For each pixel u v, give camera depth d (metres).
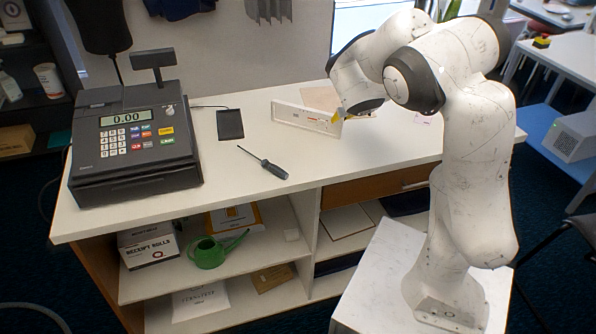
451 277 0.830
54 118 2.736
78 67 2.668
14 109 2.343
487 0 3.010
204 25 2.704
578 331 1.738
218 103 1.482
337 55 0.941
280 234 1.572
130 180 1.025
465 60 0.561
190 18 2.643
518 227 2.209
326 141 1.299
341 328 0.934
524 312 1.809
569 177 2.540
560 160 2.327
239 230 1.563
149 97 1.185
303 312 1.807
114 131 1.079
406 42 0.638
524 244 2.116
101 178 1.010
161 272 1.431
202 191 1.112
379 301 0.959
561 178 2.532
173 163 1.058
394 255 1.066
